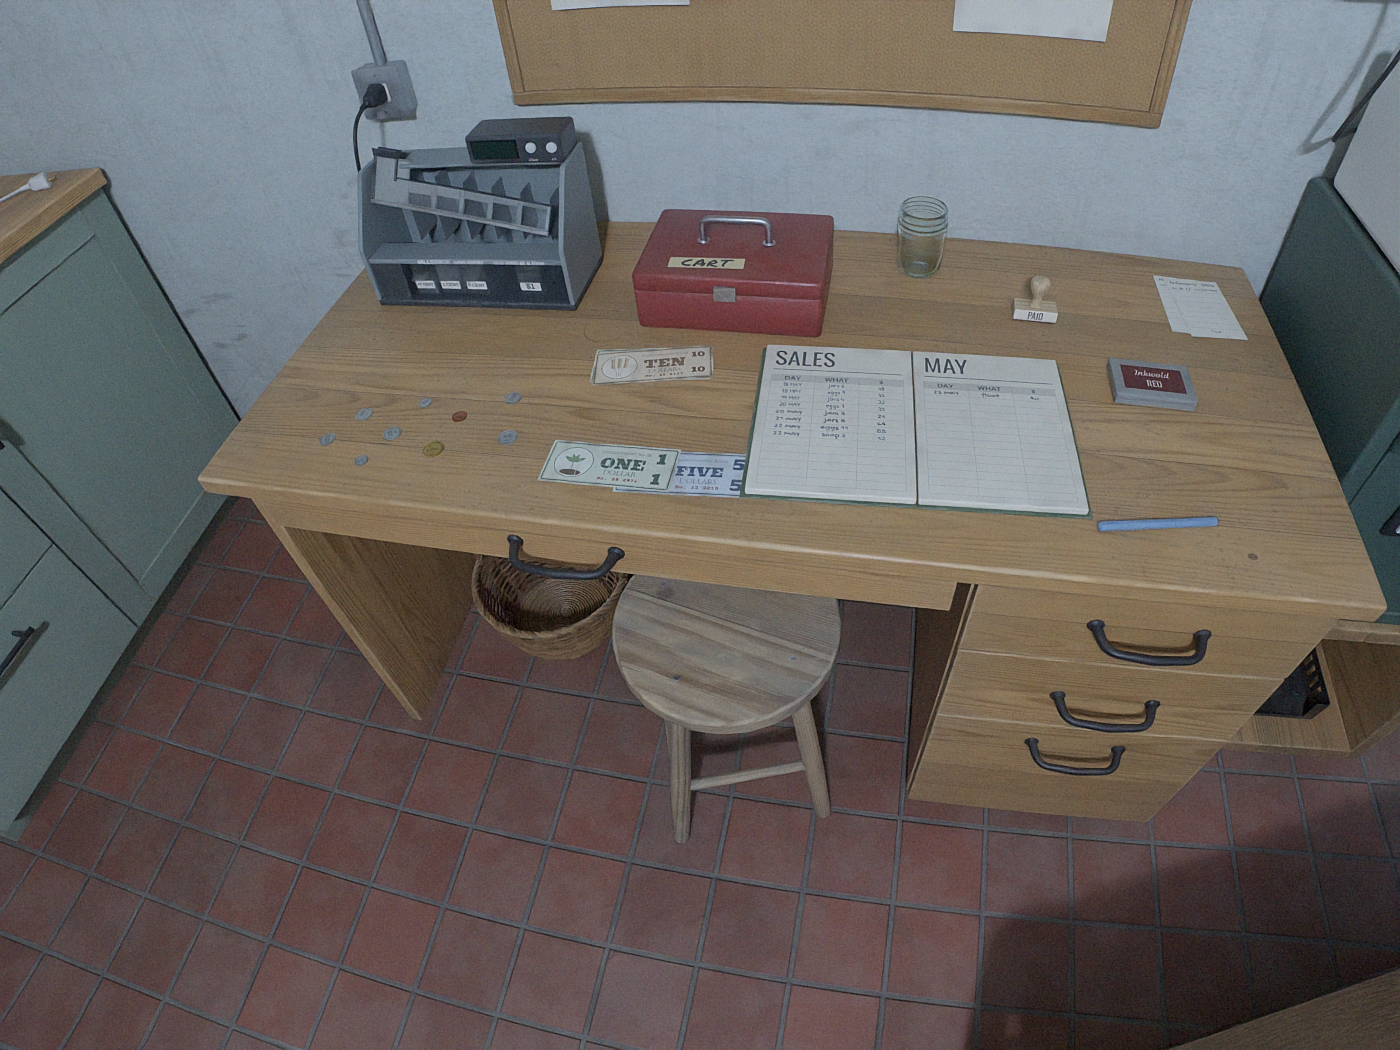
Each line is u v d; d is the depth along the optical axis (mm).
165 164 1372
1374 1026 709
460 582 1671
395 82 1143
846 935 1234
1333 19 849
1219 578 757
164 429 1670
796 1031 1140
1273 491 825
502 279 1191
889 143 1121
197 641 1713
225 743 1534
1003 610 876
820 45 1020
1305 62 893
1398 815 1240
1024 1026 1108
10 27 1199
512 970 1227
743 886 1303
